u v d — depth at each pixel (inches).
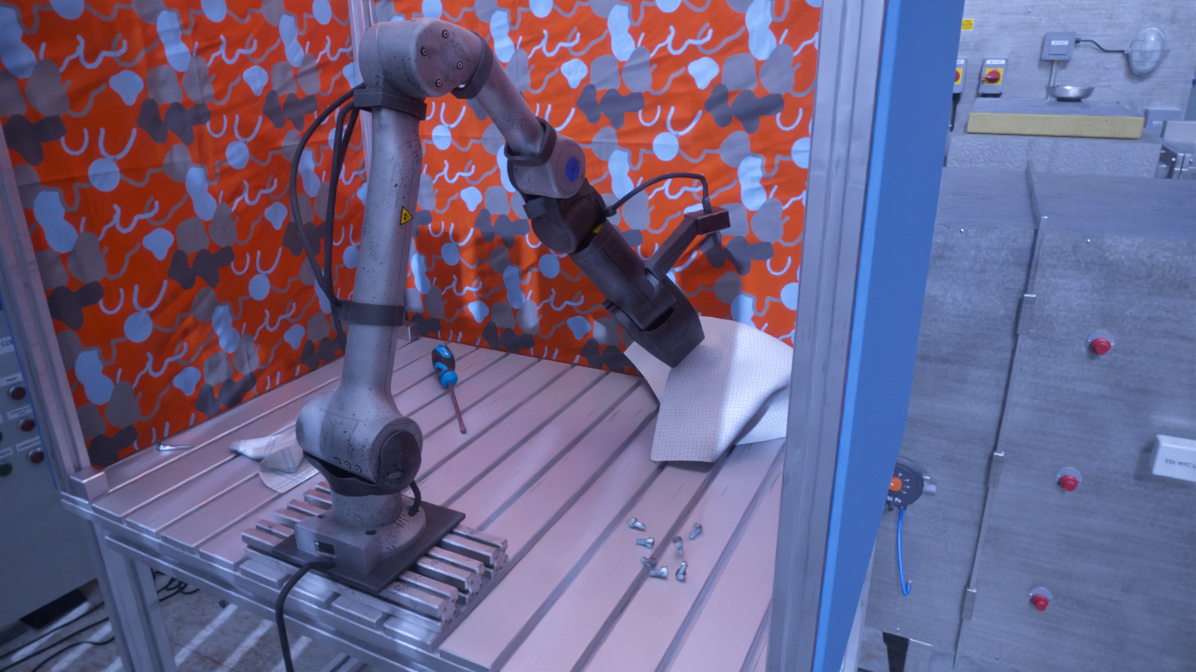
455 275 51.21
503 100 30.32
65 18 32.85
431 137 48.59
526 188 34.22
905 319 27.40
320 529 28.01
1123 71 123.40
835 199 15.58
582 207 35.28
